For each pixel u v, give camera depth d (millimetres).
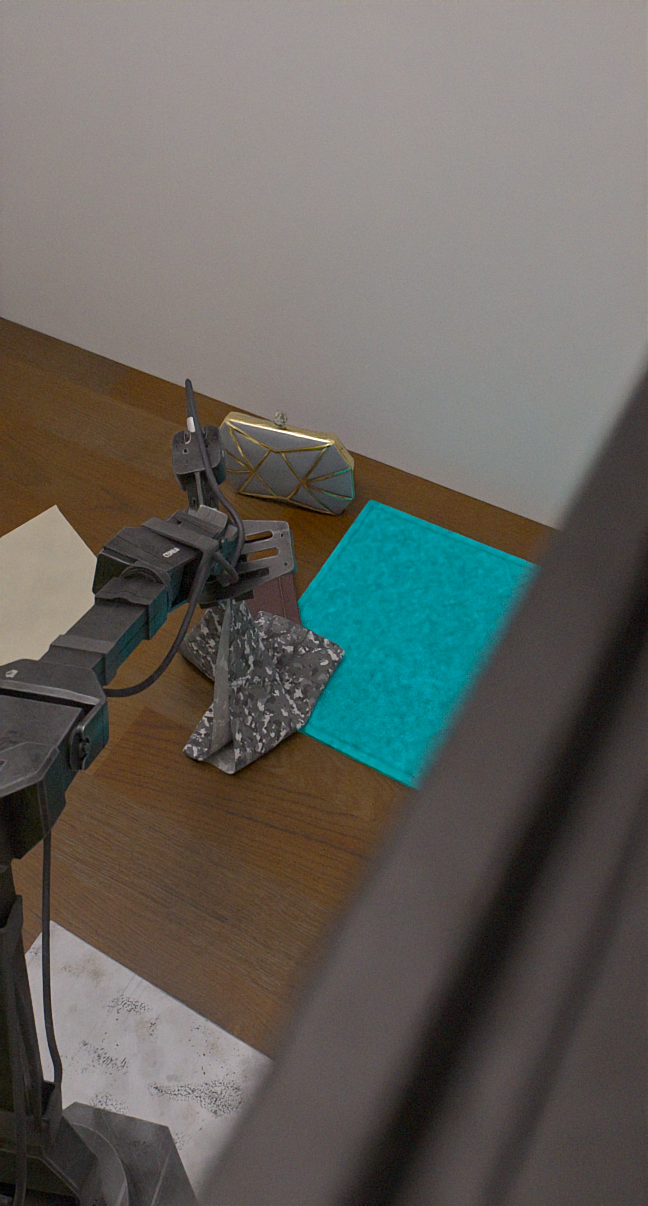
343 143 1306
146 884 1153
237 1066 1020
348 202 1347
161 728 1278
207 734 1264
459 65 1182
